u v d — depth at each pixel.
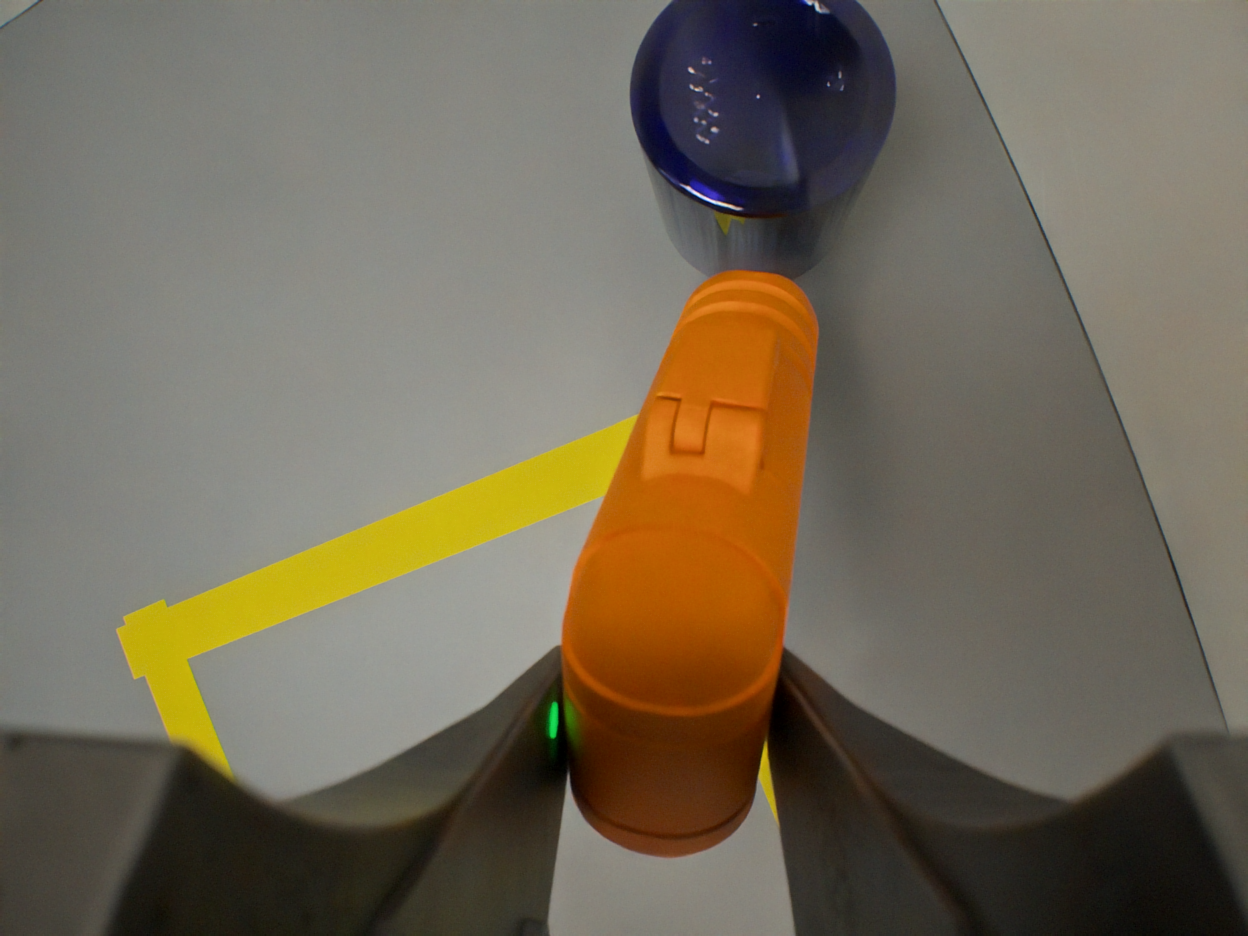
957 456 0.278
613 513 0.119
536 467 0.297
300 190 0.309
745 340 0.140
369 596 0.307
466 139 0.299
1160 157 0.192
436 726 0.304
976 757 0.278
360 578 0.307
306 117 0.308
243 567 0.314
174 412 0.317
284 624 0.312
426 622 0.304
